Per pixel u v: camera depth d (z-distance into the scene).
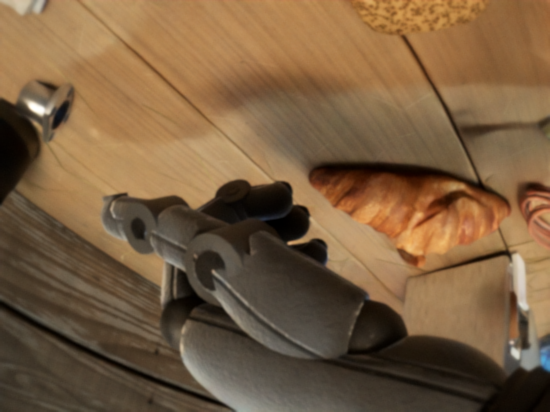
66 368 0.406
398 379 0.087
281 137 0.285
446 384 0.083
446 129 0.252
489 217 0.267
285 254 0.115
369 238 0.370
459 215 0.258
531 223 0.270
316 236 0.380
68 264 0.453
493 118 0.235
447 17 0.150
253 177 0.325
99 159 0.337
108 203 0.147
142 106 0.278
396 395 0.085
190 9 0.210
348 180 0.281
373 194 0.272
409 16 0.154
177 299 0.131
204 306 0.123
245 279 0.110
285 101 0.258
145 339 0.512
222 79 0.250
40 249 0.426
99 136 0.311
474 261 0.376
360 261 0.407
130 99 0.274
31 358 0.374
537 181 0.270
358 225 0.356
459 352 0.091
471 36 0.193
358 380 0.091
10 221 0.401
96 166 0.346
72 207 0.416
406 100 0.240
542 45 0.182
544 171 0.260
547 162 0.252
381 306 0.106
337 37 0.213
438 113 0.243
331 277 0.110
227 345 0.109
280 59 0.232
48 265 0.429
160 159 0.324
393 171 0.294
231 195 0.169
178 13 0.213
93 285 0.474
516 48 0.190
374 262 0.404
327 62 0.228
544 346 0.516
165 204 0.138
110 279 0.497
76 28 0.225
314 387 0.095
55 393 0.382
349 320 0.100
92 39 0.232
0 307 0.364
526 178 0.270
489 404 0.079
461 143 0.263
